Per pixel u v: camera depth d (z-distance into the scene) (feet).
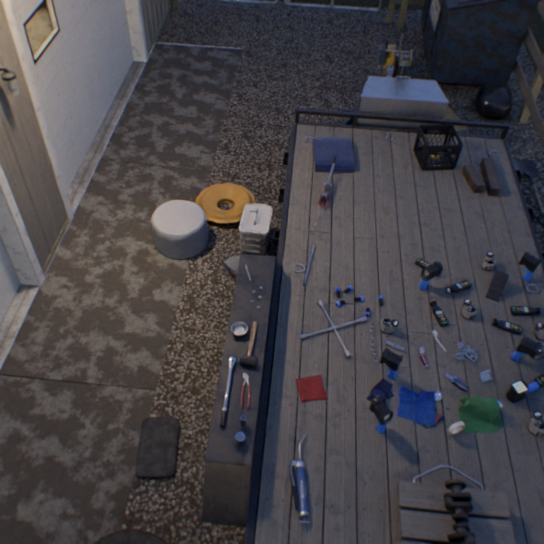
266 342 12.802
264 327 12.643
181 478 12.931
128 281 16.806
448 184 17.280
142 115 22.581
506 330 13.613
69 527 12.169
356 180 17.299
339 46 26.786
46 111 17.314
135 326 15.725
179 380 14.624
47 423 13.746
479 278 14.751
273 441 11.634
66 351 15.128
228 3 29.614
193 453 13.332
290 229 15.806
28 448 13.317
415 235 15.766
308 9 29.366
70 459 13.165
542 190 20.070
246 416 11.193
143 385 14.502
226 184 19.286
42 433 13.573
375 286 14.487
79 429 13.663
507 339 13.479
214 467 10.589
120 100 23.263
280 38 27.177
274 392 12.388
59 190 17.432
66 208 17.965
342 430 11.831
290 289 14.354
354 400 12.304
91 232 18.134
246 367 11.942
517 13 21.956
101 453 13.278
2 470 12.955
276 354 13.044
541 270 14.995
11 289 16.092
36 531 12.099
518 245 15.602
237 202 18.934
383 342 13.301
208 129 22.052
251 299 13.167
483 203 16.732
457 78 24.086
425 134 17.980
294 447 12.502
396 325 13.271
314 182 17.188
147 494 12.673
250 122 22.436
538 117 20.829
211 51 26.171
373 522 10.614
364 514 10.707
